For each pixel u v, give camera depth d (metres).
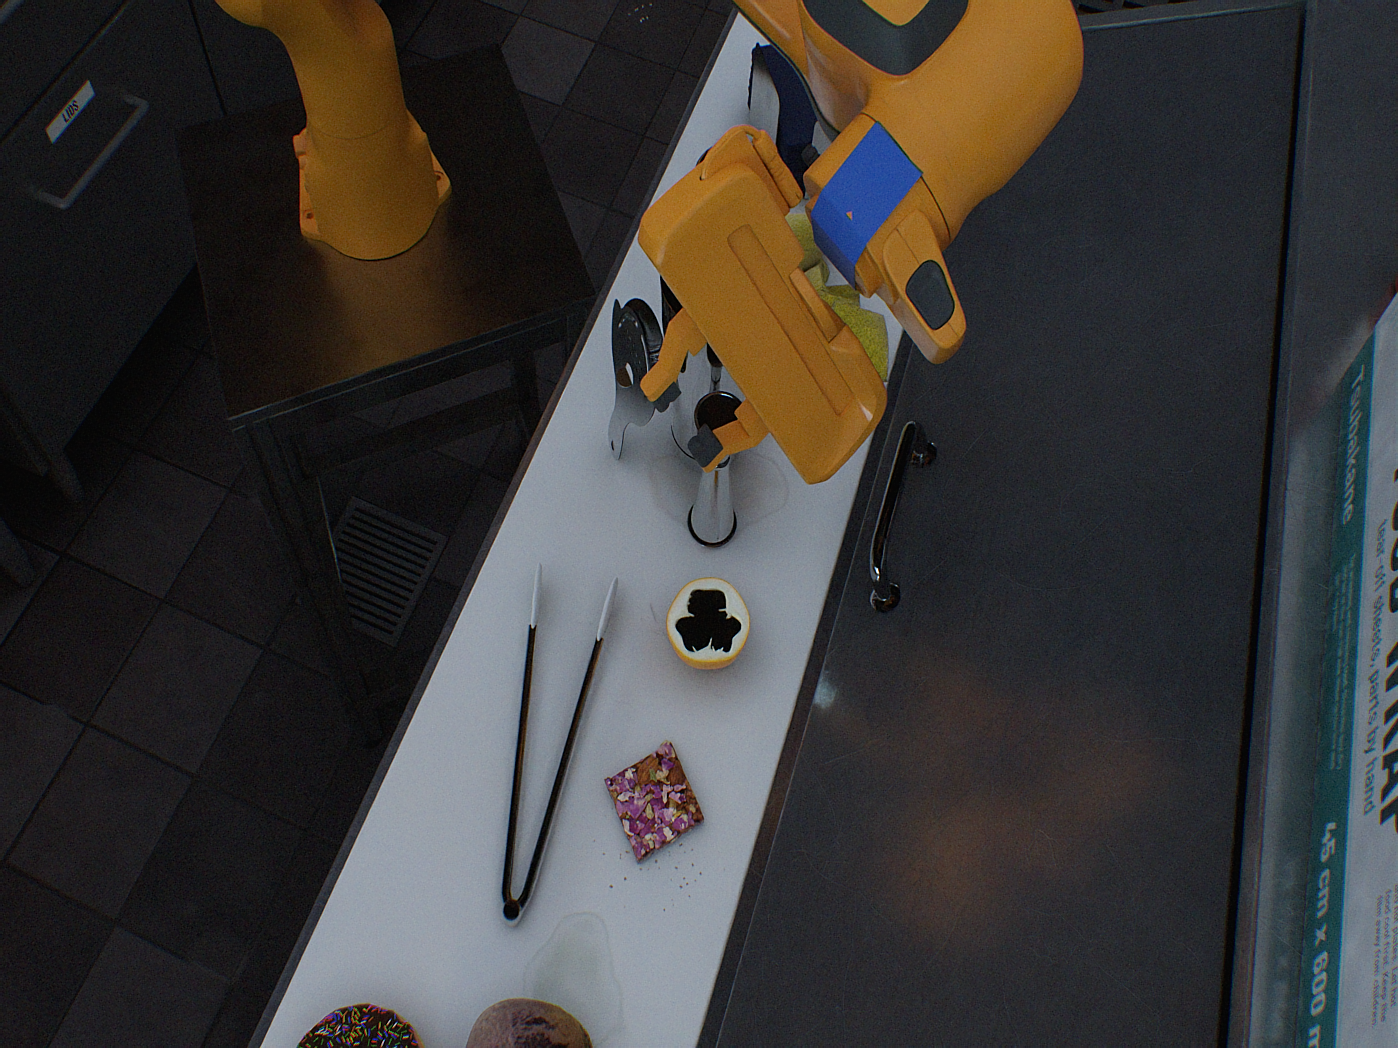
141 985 1.676
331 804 1.819
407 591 2.005
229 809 1.806
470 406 2.027
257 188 1.417
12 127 1.636
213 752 1.848
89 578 1.983
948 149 0.669
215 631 1.949
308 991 0.799
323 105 1.235
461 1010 0.799
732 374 0.701
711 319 0.676
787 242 0.674
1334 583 0.791
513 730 0.898
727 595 0.925
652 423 1.046
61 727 1.855
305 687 1.909
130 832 1.781
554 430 1.036
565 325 1.380
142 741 1.850
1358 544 0.769
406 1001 0.800
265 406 1.263
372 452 1.970
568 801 0.874
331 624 1.587
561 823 0.865
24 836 1.769
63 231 1.769
